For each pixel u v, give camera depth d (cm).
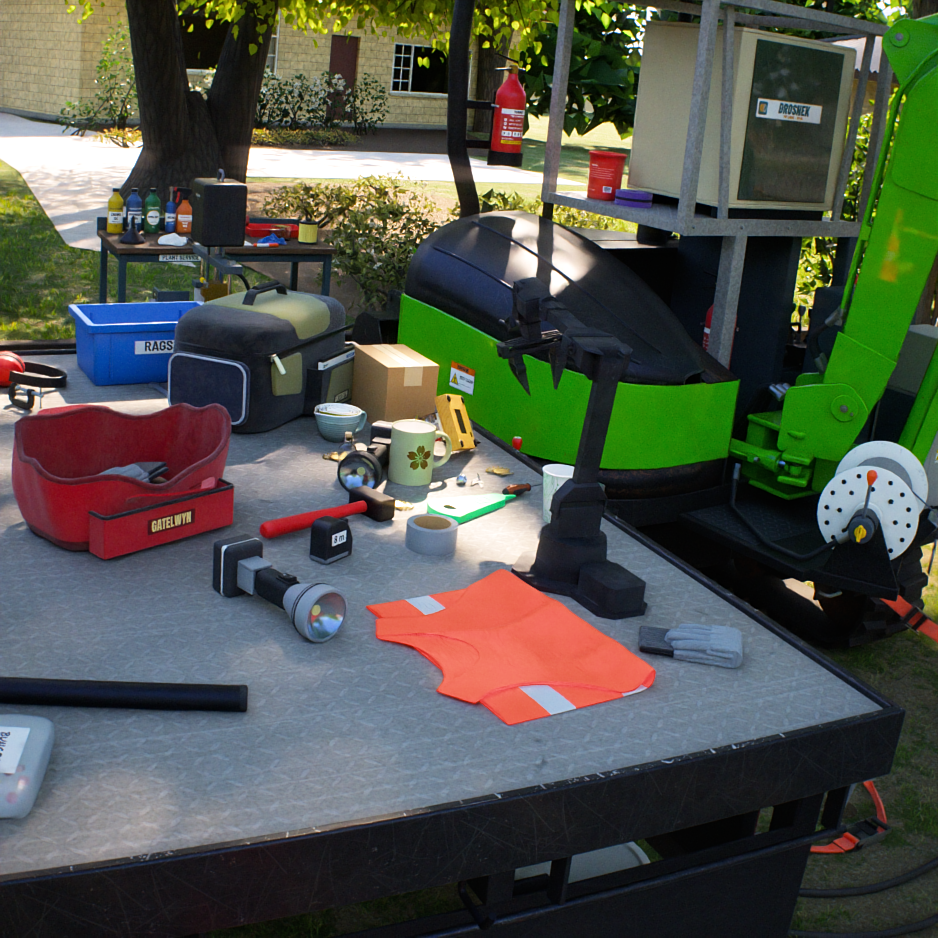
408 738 173.6
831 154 444.3
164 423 252.9
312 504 258.0
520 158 442.1
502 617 212.2
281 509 253.6
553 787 162.6
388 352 317.8
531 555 240.1
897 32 369.7
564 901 171.8
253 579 207.5
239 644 195.7
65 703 170.2
